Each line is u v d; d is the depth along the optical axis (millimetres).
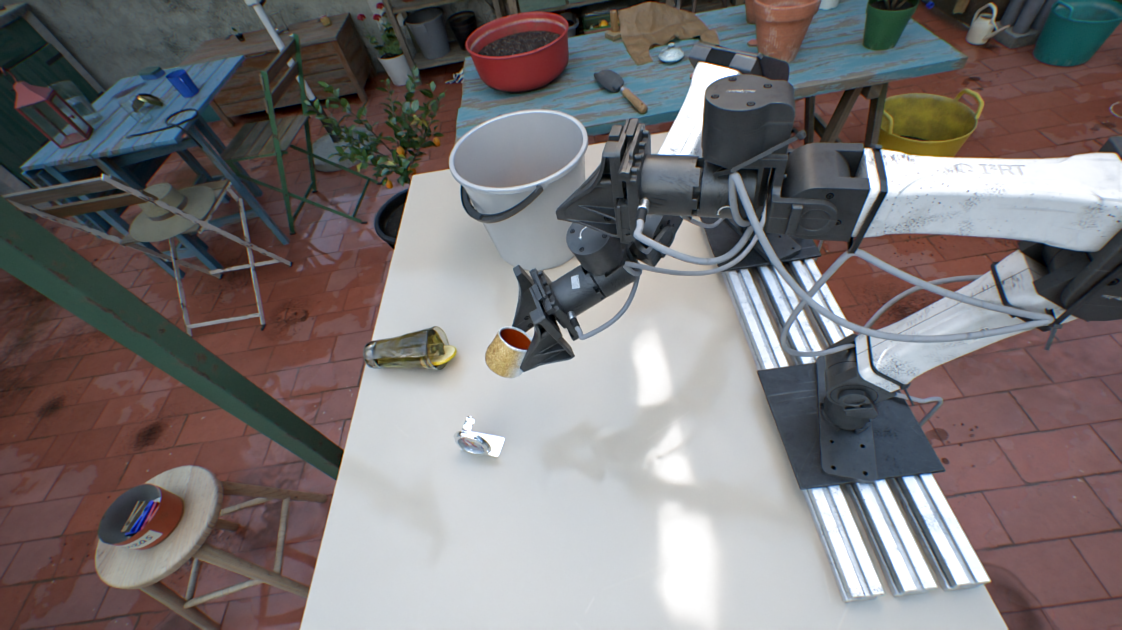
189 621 1445
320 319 2176
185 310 2201
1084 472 1368
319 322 2165
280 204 2820
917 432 680
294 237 2596
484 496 755
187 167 3269
